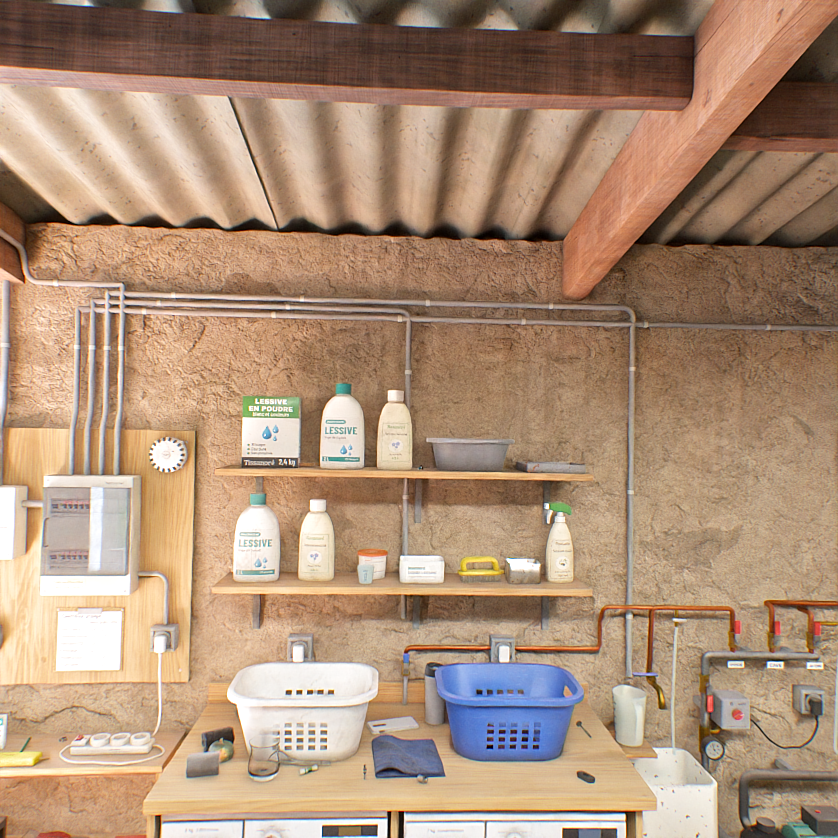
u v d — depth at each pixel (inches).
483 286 100.71
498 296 100.89
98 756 90.46
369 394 99.75
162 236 98.64
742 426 102.17
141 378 98.25
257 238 99.23
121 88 58.81
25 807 97.11
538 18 58.08
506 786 75.82
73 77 57.29
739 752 101.35
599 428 101.05
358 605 99.21
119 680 96.61
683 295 102.20
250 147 78.52
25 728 97.05
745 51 50.39
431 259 100.26
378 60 57.54
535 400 100.87
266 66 57.09
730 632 98.34
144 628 96.85
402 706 96.98
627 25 58.65
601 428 101.07
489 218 98.53
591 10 59.20
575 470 91.77
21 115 75.39
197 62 56.83
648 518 101.36
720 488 102.04
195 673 98.21
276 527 92.82
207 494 98.29
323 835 74.45
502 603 100.19
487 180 85.17
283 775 77.37
